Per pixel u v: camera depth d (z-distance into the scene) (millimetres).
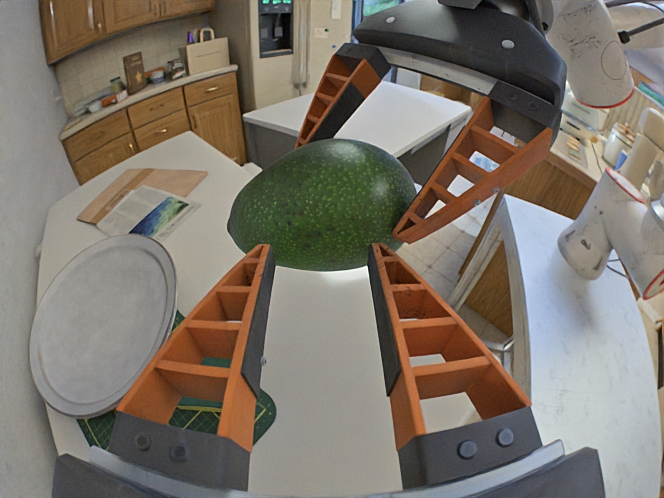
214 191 488
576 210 700
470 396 71
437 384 66
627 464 149
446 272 1498
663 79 1254
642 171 473
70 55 851
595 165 690
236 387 56
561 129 943
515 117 88
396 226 110
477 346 66
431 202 112
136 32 1152
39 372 168
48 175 641
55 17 486
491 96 90
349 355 287
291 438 221
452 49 97
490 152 100
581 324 346
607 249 372
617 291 395
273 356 281
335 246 114
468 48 91
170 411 63
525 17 88
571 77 150
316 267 128
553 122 75
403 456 54
